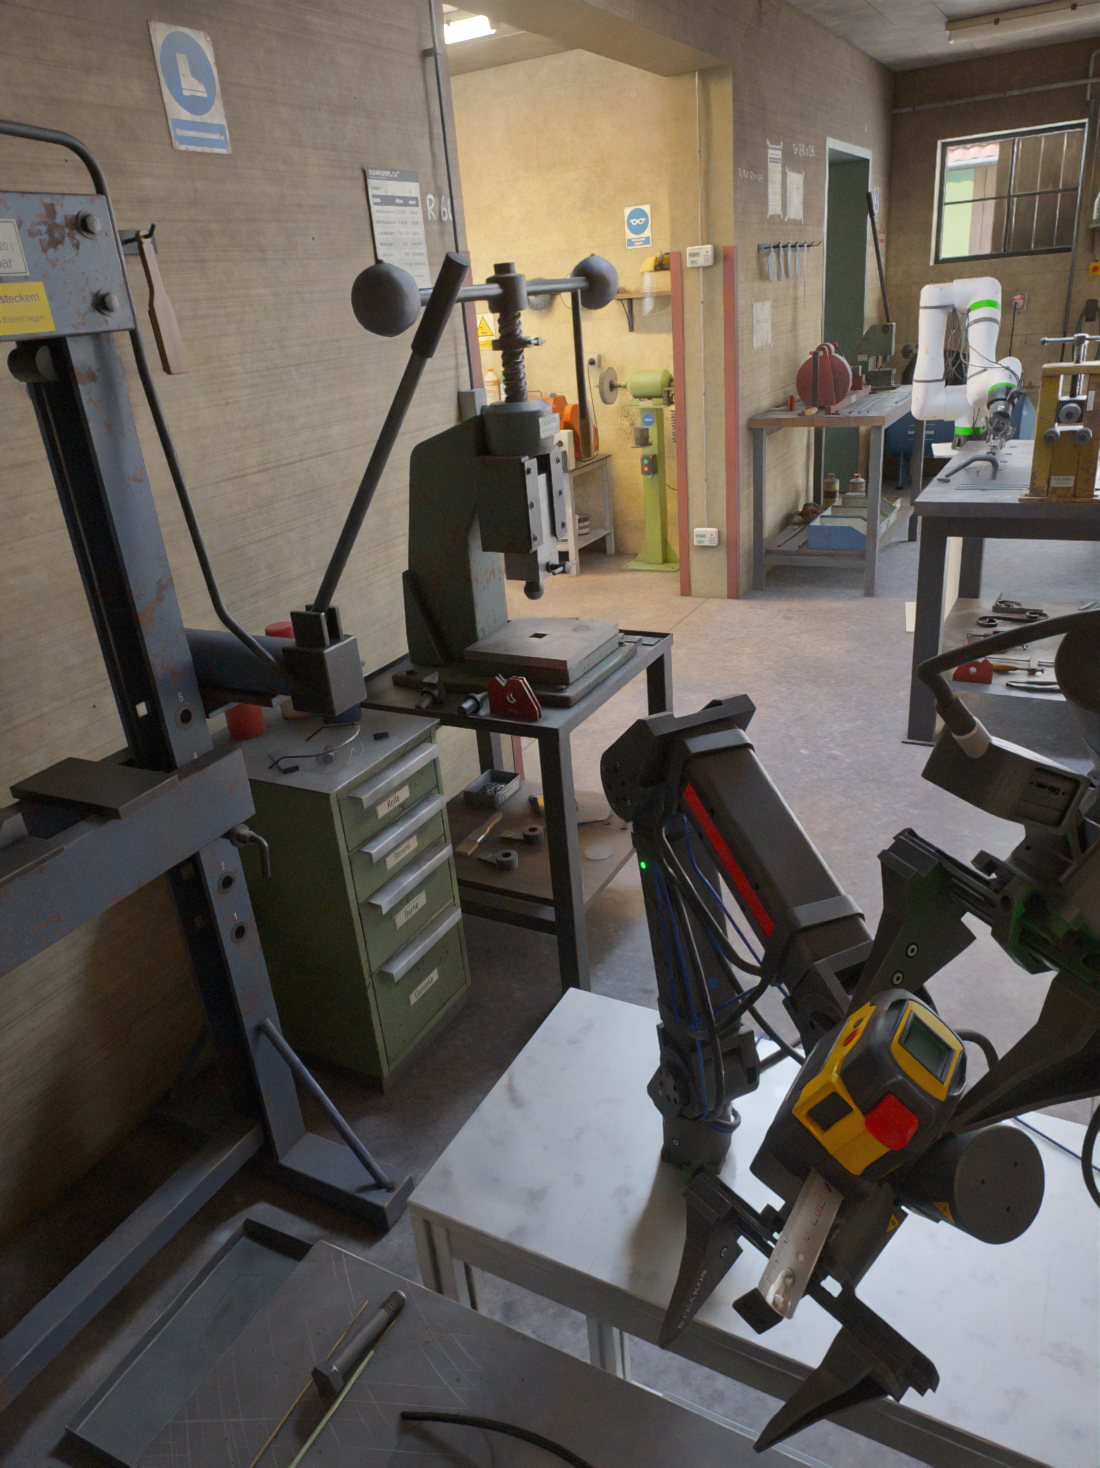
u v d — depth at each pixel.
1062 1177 0.843
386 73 2.342
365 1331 0.684
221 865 1.658
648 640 2.449
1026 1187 0.542
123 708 1.560
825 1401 0.533
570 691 2.121
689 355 4.728
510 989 2.385
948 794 3.067
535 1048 1.042
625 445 5.907
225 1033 1.845
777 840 0.661
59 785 1.474
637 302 5.543
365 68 2.279
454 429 2.096
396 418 1.284
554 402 5.574
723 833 0.672
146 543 1.450
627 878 2.788
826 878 0.649
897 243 7.019
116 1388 1.563
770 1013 2.230
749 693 3.943
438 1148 1.955
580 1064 1.014
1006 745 0.400
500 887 2.312
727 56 4.117
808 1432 1.420
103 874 1.398
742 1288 0.775
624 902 2.681
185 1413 0.658
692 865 0.753
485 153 5.617
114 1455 1.443
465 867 2.406
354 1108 2.073
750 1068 0.839
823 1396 0.531
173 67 1.839
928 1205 0.551
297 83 2.107
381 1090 2.098
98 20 1.702
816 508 5.590
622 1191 0.868
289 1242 1.773
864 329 6.772
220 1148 1.803
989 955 2.349
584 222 5.508
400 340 2.507
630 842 2.448
